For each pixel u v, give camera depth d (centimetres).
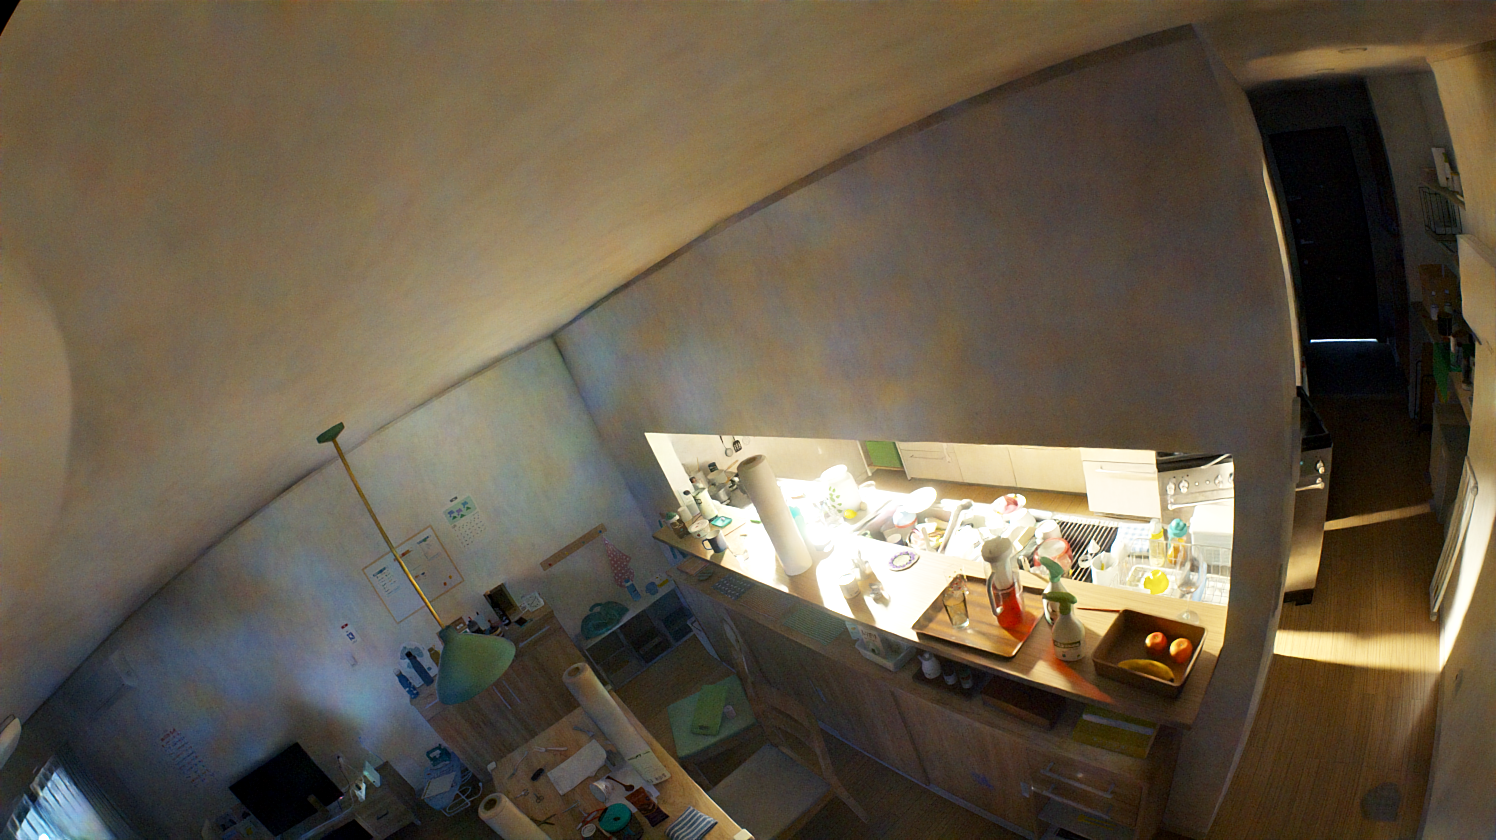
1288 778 110.6
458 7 16.3
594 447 398.3
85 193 7.0
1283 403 68.3
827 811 221.3
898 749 207.1
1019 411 122.1
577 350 348.9
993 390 125.4
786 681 276.1
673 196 89.9
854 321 150.6
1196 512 151.2
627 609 392.9
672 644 406.9
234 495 120.5
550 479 380.9
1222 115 54.8
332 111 17.6
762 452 477.1
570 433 388.2
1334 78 137.5
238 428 59.7
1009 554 137.4
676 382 256.8
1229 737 100.5
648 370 275.0
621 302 260.5
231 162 14.8
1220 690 100.3
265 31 9.6
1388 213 175.4
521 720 327.9
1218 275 70.1
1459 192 73.1
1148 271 81.4
